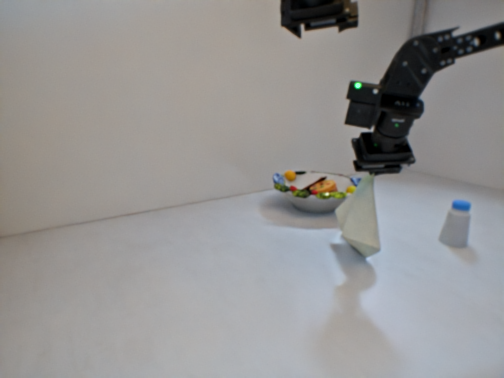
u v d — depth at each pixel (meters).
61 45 0.737
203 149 0.996
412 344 0.447
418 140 1.434
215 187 1.058
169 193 0.978
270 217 0.911
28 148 0.760
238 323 0.488
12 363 0.415
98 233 0.804
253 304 0.532
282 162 1.177
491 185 1.206
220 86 0.967
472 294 0.560
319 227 0.842
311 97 1.162
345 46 1.179
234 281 0.598
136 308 0.522
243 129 1.051
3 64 0.694
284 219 0.896
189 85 0.917
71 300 0.542
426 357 0.425
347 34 1.168
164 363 0.415
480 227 0.845
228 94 0.988
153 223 0.867
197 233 0.805
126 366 0.411
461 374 0.399
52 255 0.694
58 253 0.702
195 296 0.553
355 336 0.462
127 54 0.813
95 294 0.558
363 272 0.629
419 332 0.470
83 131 0.810
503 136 1.147
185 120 0.940
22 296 0.553
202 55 0.913
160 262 0.665
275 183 0.955
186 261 0.669
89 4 0.743
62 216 0.840
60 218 0.839
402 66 0.457
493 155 1.184
